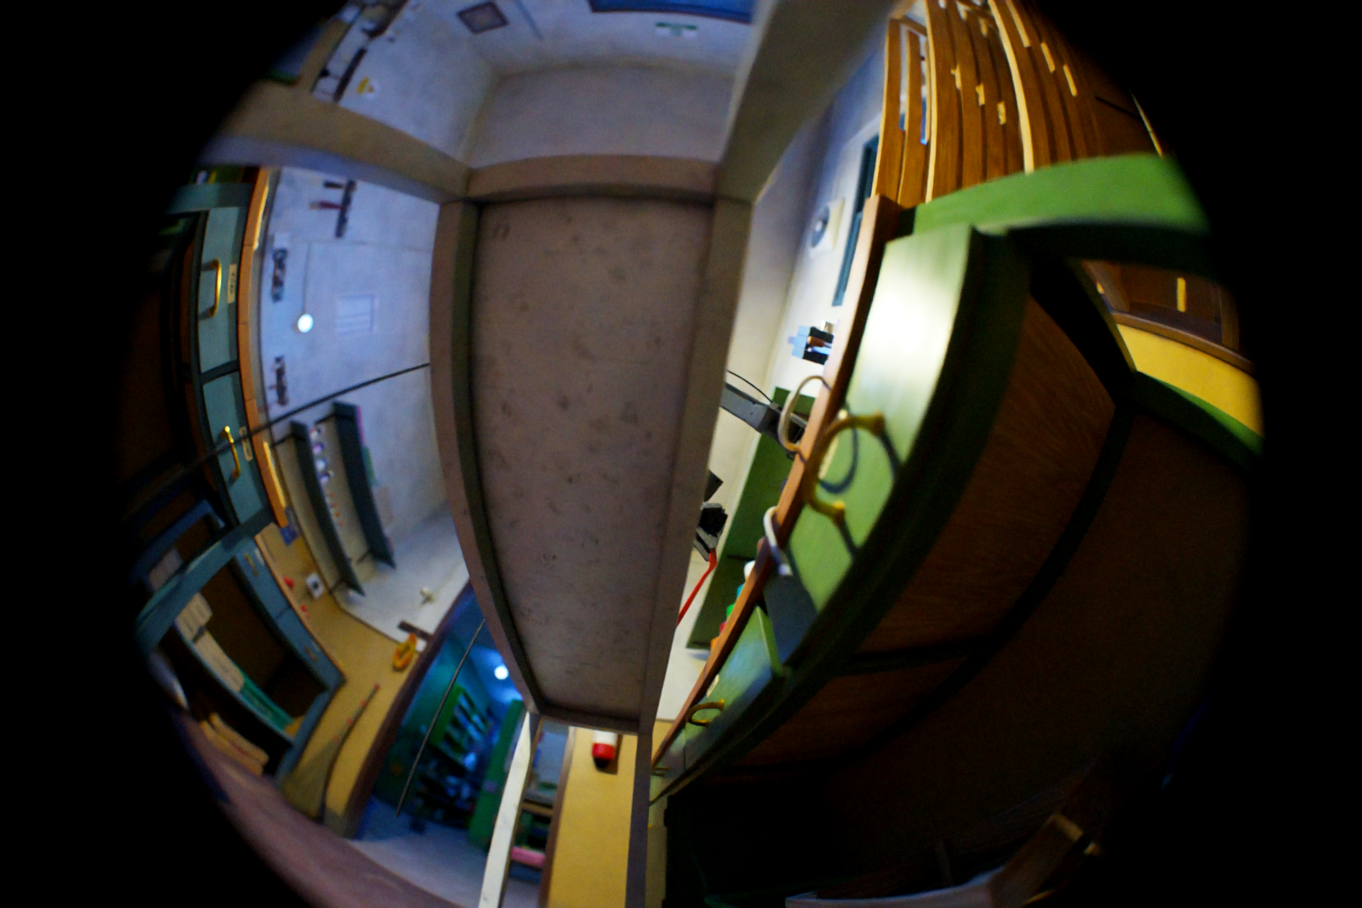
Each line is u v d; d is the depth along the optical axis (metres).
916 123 0.333
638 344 0.310
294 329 0.702
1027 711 0.212
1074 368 0.156
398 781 1.615
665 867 0.354
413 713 2.581
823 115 1.272
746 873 0.344
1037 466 0.200
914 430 0.186
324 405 1.034
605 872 0.587
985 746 0.249
